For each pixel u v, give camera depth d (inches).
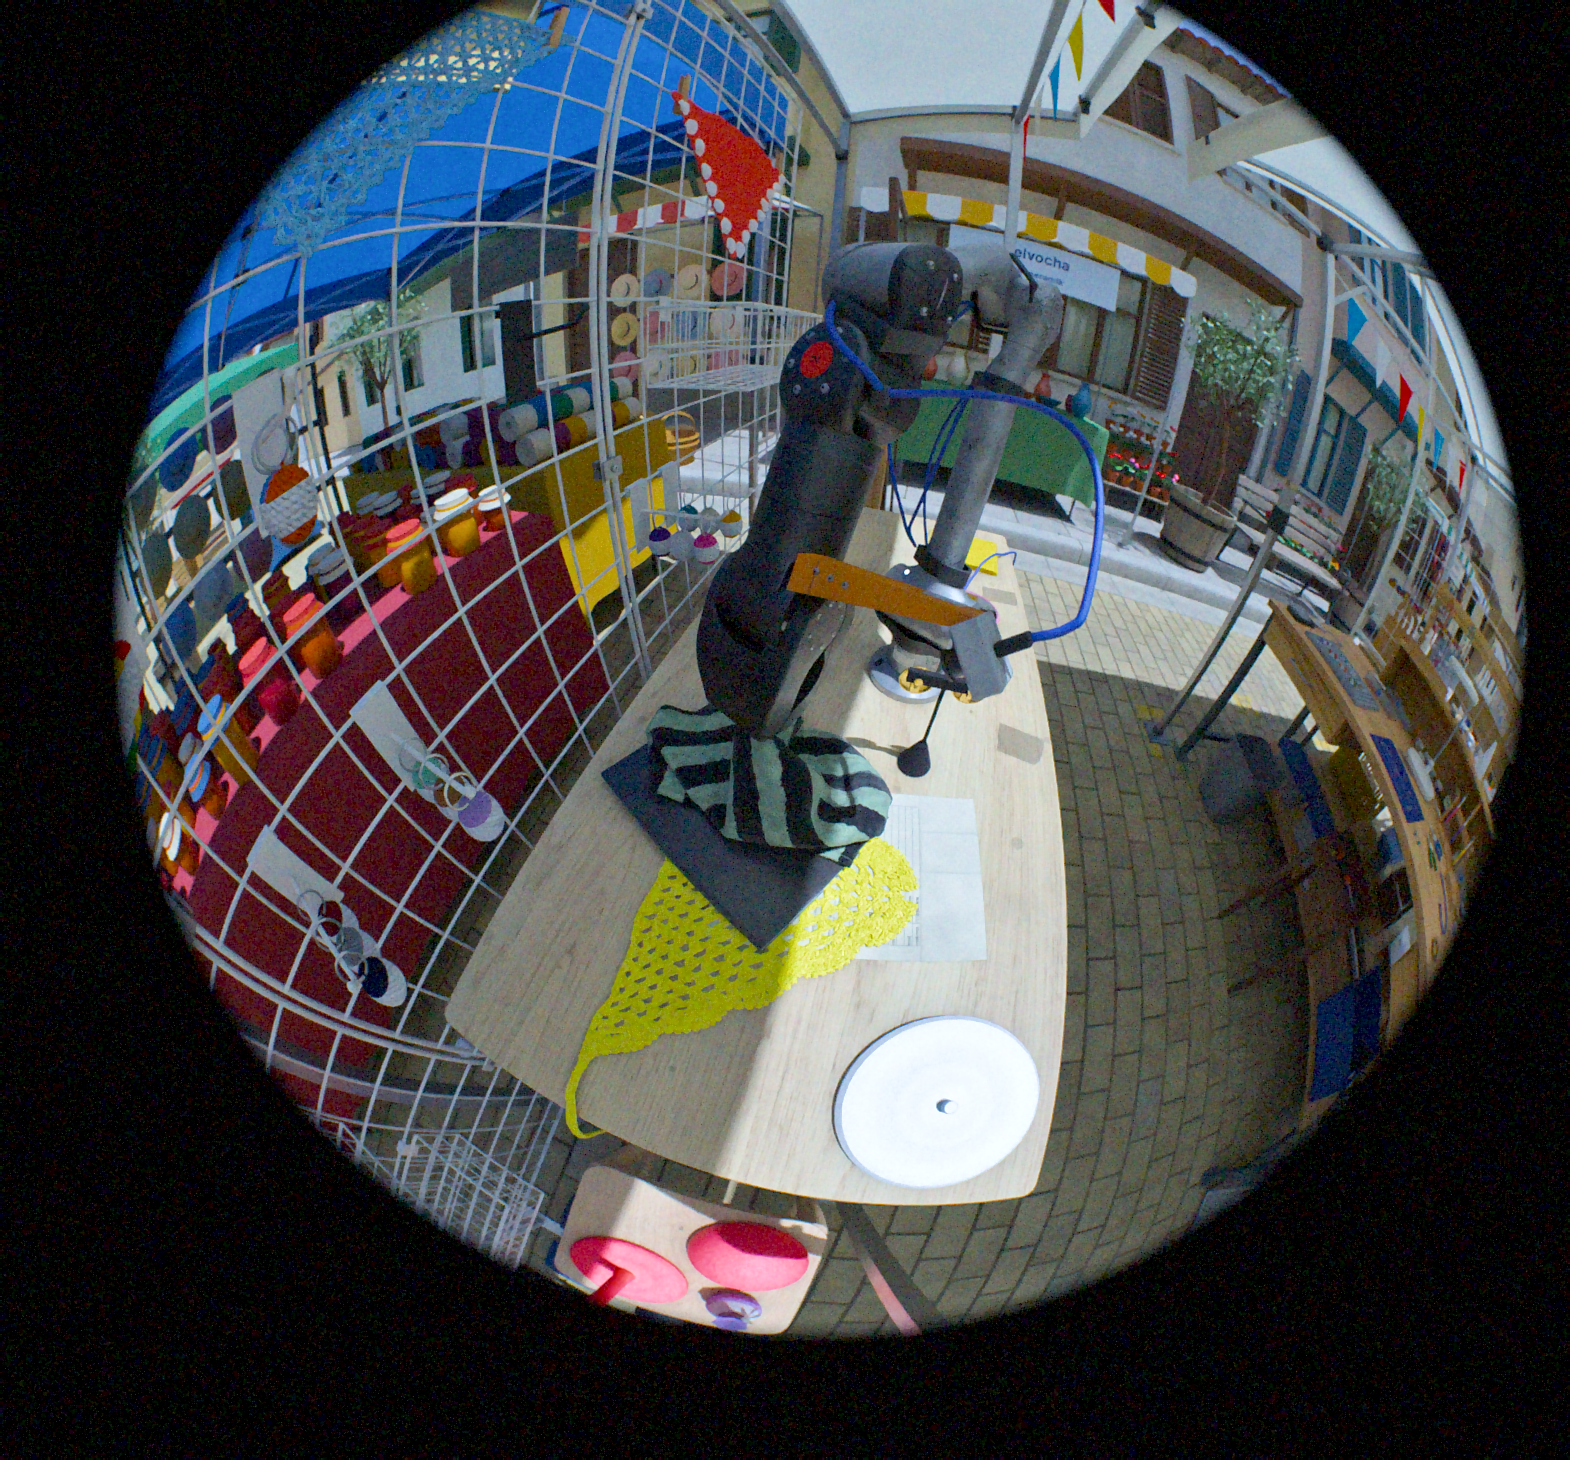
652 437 64.99
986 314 13.56
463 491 27.09
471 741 28.45
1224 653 76.70
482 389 9.42
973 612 7.98
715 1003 9.58
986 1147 5.39
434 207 33.93
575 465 49.52
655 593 77.44
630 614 21.47
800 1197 9.57
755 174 17.53
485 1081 15.55
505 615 31.42
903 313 7.92
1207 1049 17.53
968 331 141.91
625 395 62.43
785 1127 6.58
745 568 10.56
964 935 11.83
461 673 27.37
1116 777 50.83
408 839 20.93
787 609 10.16
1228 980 23.75
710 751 16.07
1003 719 19.88
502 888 33.03
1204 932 30.30
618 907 11.71
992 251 9.63
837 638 11.91
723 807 14.11
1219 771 43.66
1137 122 44.89
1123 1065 20.34
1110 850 41.84
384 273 45.92
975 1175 4.60
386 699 8.04
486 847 36.26
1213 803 42.97
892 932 11.86
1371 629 100.86
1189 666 71.97
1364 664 27.07
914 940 11.75
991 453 15.48
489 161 28.59
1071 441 99.39
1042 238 65.58
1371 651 28.01
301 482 3.41
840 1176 5.16
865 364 8.01
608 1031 8.17
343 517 25.02
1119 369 131.41
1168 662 72.40
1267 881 25.40
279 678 11.90
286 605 13.74
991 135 71.88
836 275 8.33
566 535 50.75
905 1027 9.16
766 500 10.05
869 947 11.56
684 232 130.54
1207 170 12.95
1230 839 39.85
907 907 12.62
